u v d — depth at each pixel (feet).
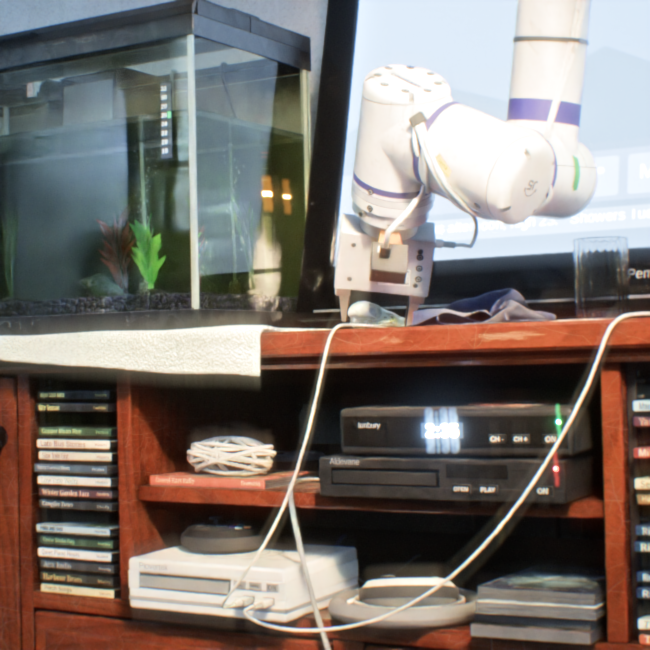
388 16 6.752
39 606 6.162
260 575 5.394
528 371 6.409
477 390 6.544
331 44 6.869
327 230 6.567
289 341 5.407
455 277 6.129
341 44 6.835
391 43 6.697
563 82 5.248
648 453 4.711
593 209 5.882
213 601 5.511
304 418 7.412
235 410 6.610
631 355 4.714
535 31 5.309
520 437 4.933
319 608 5.541
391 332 5.168
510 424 4.960
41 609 6.227
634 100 5.920
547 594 4.848
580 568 5.332
